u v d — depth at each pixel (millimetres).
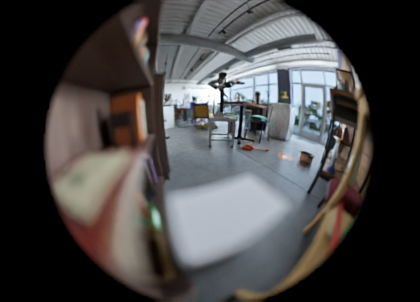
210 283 122
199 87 6773
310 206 407
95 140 284
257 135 2545
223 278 146
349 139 517
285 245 234
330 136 359
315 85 1715
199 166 1063
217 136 2285
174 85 6008
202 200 217
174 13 627
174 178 847
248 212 178
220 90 1483
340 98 199
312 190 547
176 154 1331
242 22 940
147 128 584
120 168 143
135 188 152
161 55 2497
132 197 126
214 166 1069
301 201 487
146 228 229
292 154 1348
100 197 70
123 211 83
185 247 106
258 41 1563
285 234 300
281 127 2129
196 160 1189
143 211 304
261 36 1279
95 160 141
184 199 216
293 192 602
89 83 144
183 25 1124
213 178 872
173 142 1824
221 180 845
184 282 99
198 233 136
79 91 112
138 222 248
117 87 343
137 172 195
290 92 2754
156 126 649
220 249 104
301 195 543
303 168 918
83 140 190
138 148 244
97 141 302
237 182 280
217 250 103
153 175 601
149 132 598
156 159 676
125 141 403
